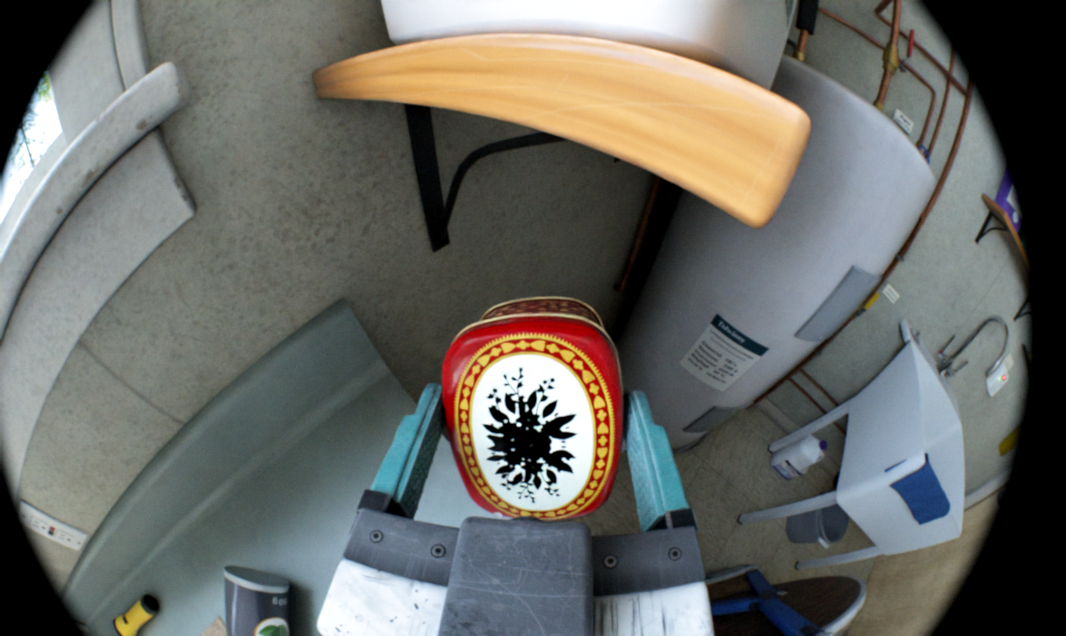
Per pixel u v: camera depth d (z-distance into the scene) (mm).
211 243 126
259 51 81
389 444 245
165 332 119
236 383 182
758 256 406
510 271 408
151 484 116
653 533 72
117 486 86
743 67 64
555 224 419
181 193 88
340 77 91
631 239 722
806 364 833
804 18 159
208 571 132
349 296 242
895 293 401
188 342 138
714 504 898
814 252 314
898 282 386
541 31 63
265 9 63
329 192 176
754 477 935
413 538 75
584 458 138
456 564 53
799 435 822
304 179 156
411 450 120
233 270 148
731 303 499
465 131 224
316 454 233
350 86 90
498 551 56
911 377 288
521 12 59
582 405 132
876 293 443
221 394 175
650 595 55
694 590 52
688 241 565
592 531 895
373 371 286
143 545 99
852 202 219
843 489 398
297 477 217
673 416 829
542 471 144
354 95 92
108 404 81
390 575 63
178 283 117
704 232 507
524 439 141
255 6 58
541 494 148
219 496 186
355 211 201
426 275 299
